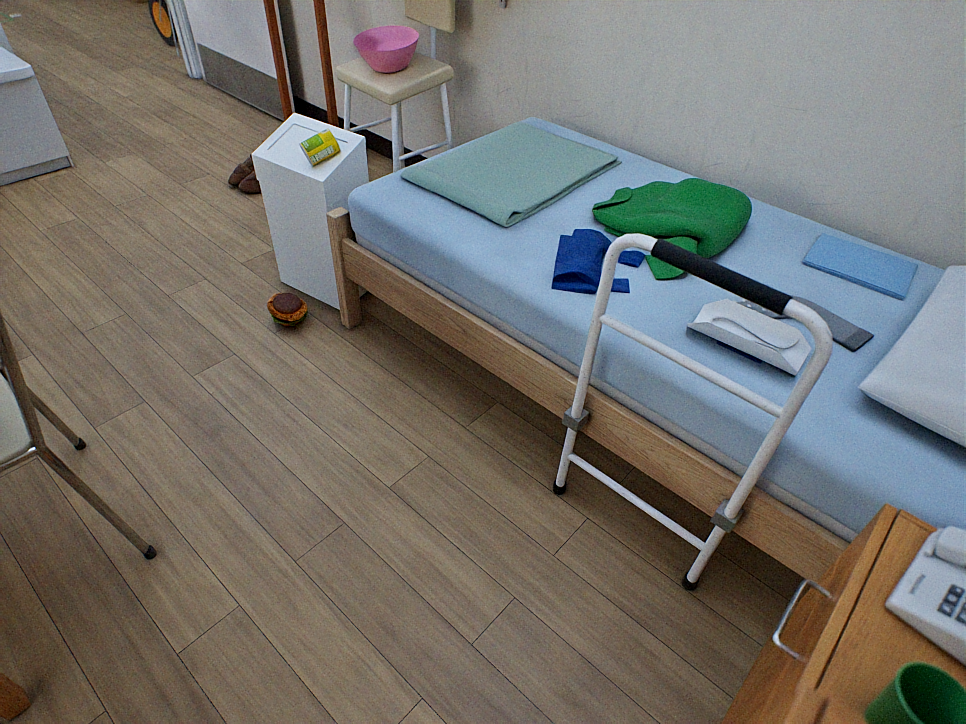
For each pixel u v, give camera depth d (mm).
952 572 840
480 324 1616
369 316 2188
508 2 2222
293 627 1368
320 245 2042
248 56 3317
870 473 1100
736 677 1332
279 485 1644
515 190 1770
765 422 1190
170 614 1377
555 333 1457
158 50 4212
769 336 1321
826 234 1681
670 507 1648
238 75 3482
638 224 1595
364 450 1744
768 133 1838
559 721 1253
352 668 1310
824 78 1671
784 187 1883
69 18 4665
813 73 1682
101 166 2932
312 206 1948
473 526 1578
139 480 1635
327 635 1359
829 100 1688
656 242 1062
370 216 1751
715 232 1549
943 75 1498
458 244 1594
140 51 4180
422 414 1855
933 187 1624
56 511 1555
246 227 2589
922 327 1238
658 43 1928
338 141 1944
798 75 1709
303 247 2103
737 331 1348
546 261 1543
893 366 1165
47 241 2445
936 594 816
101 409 1812
